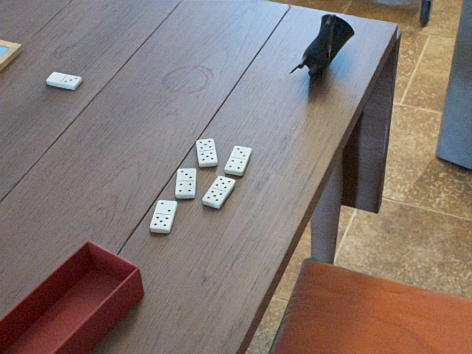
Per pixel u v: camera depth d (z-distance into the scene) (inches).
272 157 38.95
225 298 32.44
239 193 37.11
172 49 46.66
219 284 33.01
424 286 69.76
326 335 42.94
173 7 50.33
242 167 38.02
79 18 49.81
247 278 33.19
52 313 32.09
